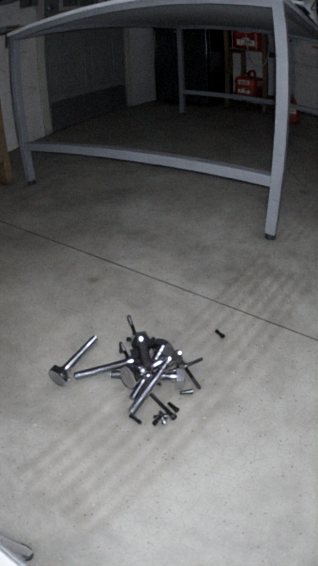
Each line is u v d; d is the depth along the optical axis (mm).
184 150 1852
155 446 608
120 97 2843
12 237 1211
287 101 825
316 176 1566
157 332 832
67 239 1173
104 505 515
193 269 1014
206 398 686
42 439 618
